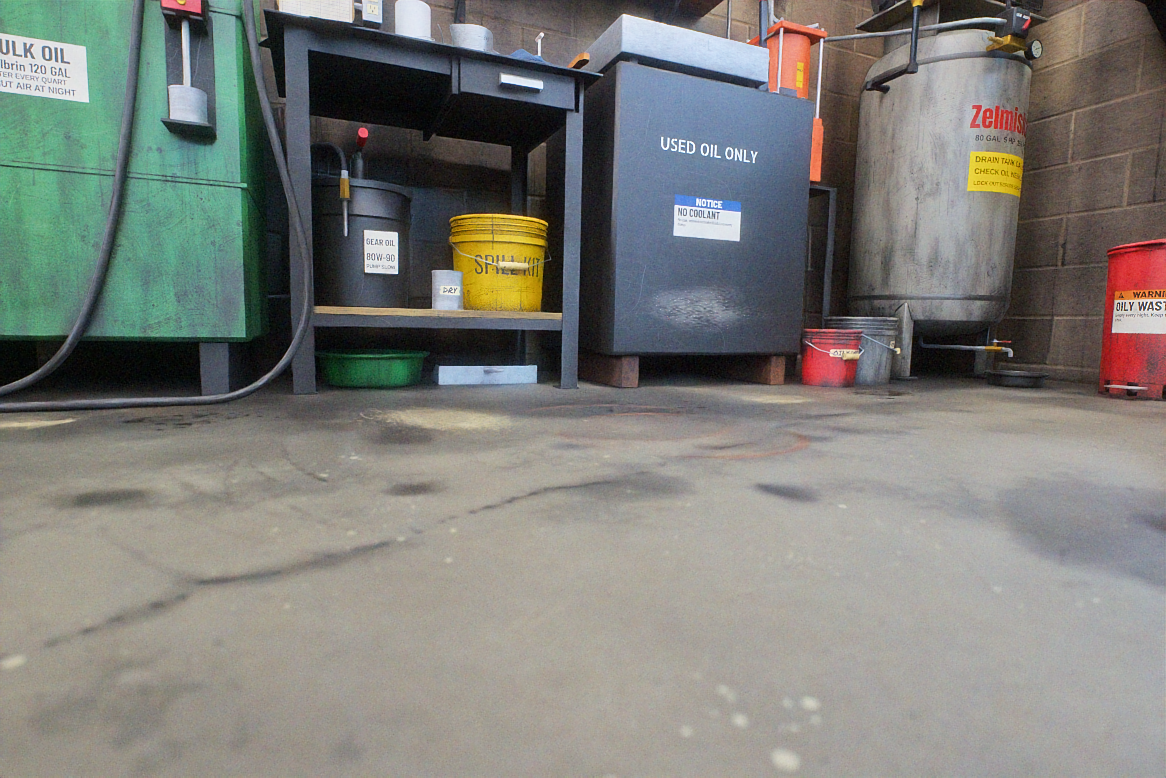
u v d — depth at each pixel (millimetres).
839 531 593
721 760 277
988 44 2216
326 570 475
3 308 1269
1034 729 304
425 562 495
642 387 1903
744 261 1965
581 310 2004
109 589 434
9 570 461
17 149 1251
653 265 1840
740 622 406
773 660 361
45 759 268
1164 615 431
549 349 2464
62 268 1299
